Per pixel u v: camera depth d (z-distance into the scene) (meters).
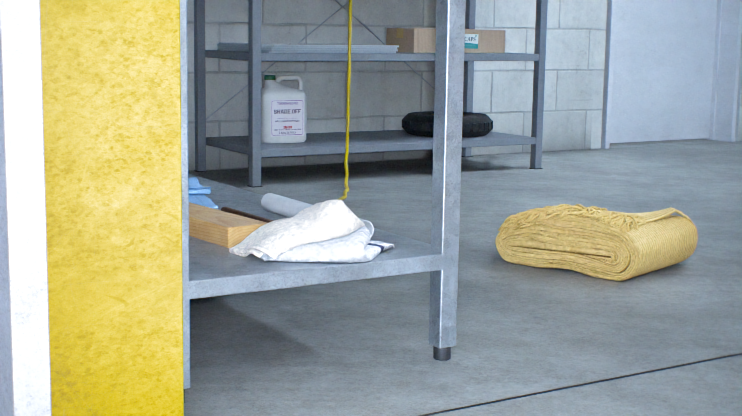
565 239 2.857
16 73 1.306
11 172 1.319
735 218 3.762
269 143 4.558
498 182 4.565
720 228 3.564
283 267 1.914
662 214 2.924
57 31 1.509
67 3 1.511
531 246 2.926
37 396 1.372
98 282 1.587
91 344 1.594
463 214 3.758
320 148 4.446
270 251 1.938
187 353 1.816
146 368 1.642
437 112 2.032
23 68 1.309
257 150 4.304
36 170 1.333
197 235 2.160
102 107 1.555
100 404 1.613
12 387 1.358
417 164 5.133
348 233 2.018
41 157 1.334
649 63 6.241
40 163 1.335
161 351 1.650
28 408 1.368
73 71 1.527
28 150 1.325
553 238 2.879
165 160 1.613
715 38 6.470
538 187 4.437
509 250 2.968
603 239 2.788
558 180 4.655
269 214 2.454
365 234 2.022
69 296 1.568
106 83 1.553
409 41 4.787
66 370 1.580
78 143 1.545
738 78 6.402
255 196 2.712
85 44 1.531
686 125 6.455
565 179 4.690
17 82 1.308
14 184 1.323
